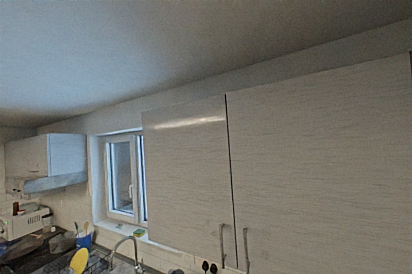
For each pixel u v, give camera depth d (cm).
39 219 187.8
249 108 52.7
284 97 47.7
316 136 44.0
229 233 56.4
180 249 67.0
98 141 167.9
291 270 47.2
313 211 44.5
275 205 49.1
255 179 52.0
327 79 42.7
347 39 64.5
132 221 147.1
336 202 42.0
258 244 51.7
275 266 49.3
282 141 48.0
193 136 63.4
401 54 36.2
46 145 134.1
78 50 61.7
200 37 58.9
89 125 160.0
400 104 36.3
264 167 50.6
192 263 99.8
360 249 39.8
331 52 67.0
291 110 46.8
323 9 49.7
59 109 142.3
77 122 171.7
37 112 147.4
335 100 41.9
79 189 169.6
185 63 77.0
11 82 84.5
